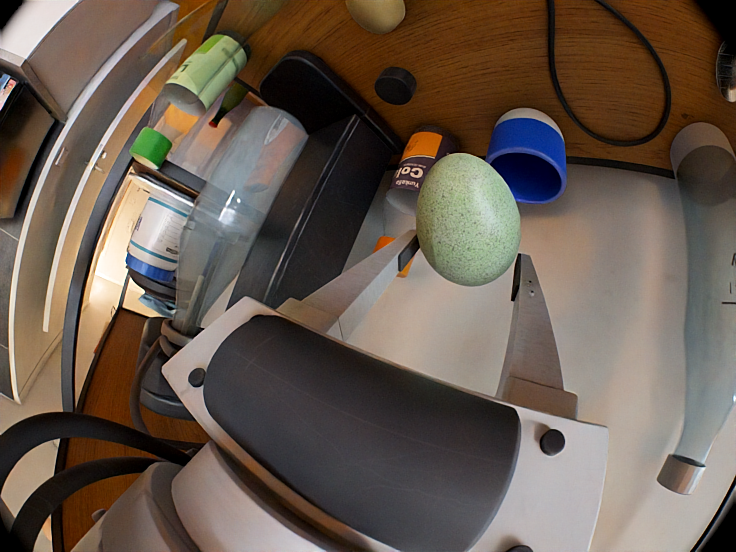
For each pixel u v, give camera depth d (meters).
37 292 0.642
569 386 0.167
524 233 0.247
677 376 0.086
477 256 0.109
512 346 0.078
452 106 0.225
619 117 0.113
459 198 0.100
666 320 0.111
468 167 0.097
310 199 0.258
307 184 0.273
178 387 0.056
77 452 0.137
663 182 0.126
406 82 0.200
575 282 0.193
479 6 0.101
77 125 0.536
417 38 0.156
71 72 0.287
